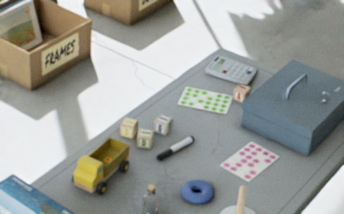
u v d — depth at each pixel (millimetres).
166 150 2237
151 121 2368
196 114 2429
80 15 3893
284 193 2189
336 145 2402
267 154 2317
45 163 3259
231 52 2751
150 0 4349
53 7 3969
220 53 2736
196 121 2400
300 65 2567
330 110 2383
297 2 4758
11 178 1938
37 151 3313
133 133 2277
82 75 3822
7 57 3644
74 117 3543
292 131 2322
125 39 4147
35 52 3581
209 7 4556
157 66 3981
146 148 2258
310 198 2204
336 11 4734
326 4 4790
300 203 2164
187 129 2361
